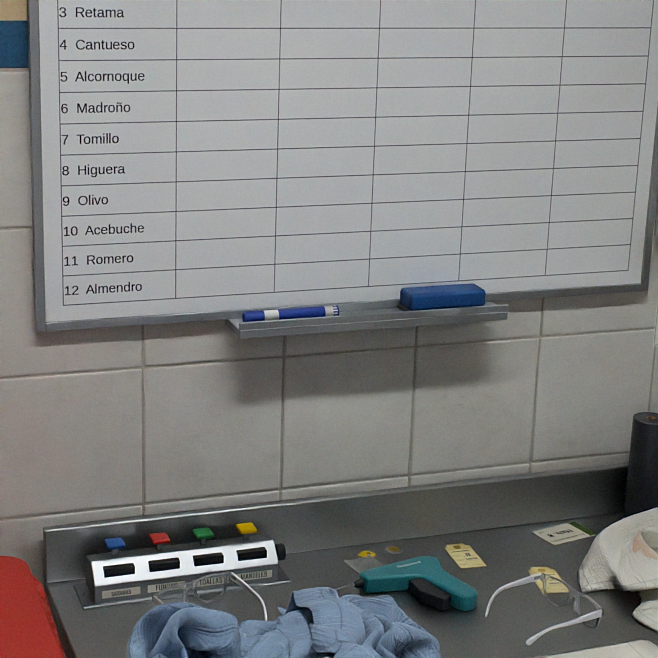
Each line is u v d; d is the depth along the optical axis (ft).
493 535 7.491
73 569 6.848
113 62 6.314
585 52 7.047
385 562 7.154
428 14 6.729
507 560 7.221
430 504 7.398
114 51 6.302
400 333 7.184
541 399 7.561
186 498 7.052
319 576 6.988
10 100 6.254
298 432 7.151
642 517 7.267
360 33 6.646
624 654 6.299
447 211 7.040
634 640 6.438
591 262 7.385
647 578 6.776
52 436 6.738
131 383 6.792
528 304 7.378
